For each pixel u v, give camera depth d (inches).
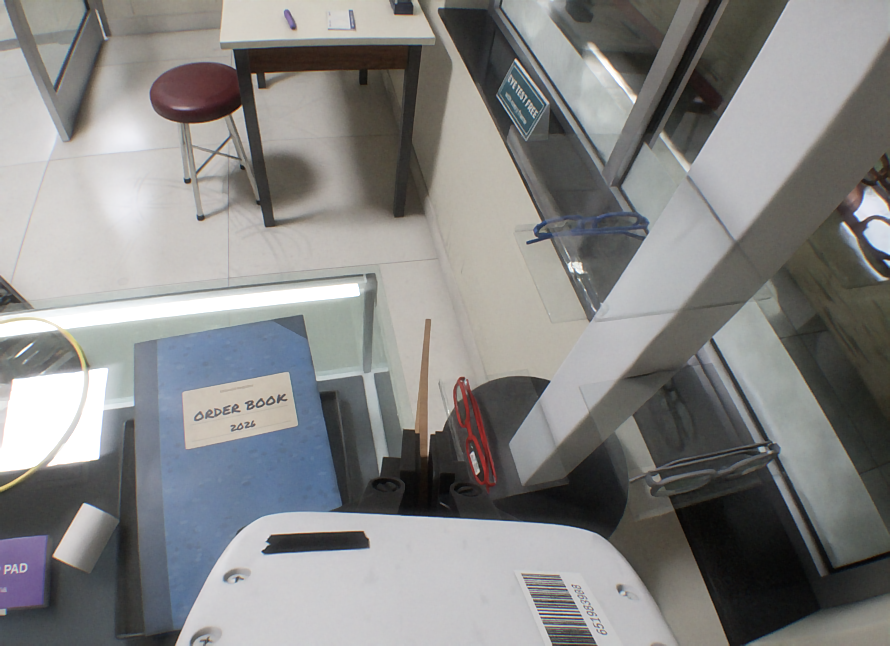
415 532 4.78
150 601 17.62
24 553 17.97
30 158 80.88
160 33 107.30
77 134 85.40
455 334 71.11
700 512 29.21
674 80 35.07
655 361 17.62
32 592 17.27
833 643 19.88
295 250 76.05
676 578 31.24
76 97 87.76
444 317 72.52
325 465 21.38
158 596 17.76
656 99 36.49
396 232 80.66
